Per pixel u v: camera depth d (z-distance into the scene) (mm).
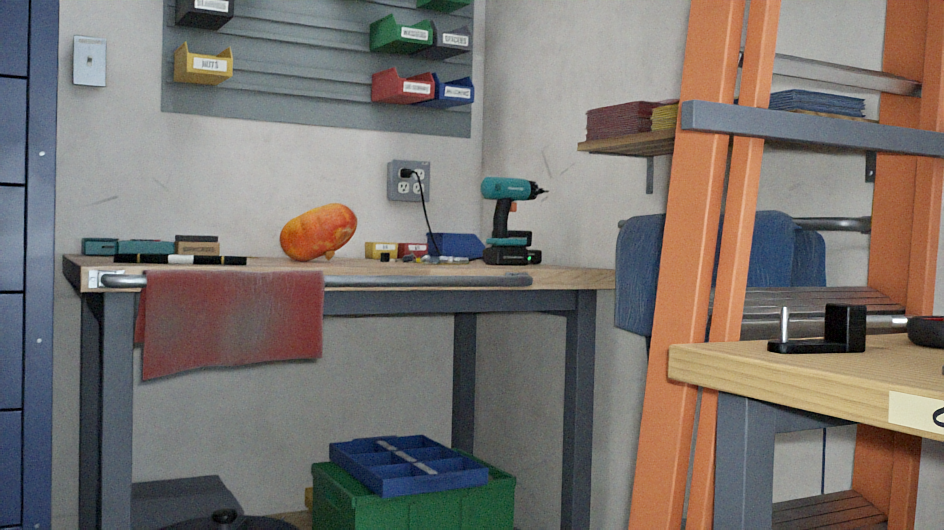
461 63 2515
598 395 2039
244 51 2230
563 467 1971
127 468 1489
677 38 1810
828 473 1456
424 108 2475
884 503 1201
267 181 2272
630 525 1052
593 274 1893
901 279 1167
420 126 2471
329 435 2373
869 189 1394
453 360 2475
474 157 2560
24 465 1360
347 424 2397
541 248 2270
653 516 1016
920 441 1145
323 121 2335
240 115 2230
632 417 1925
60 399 2053
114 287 1380
